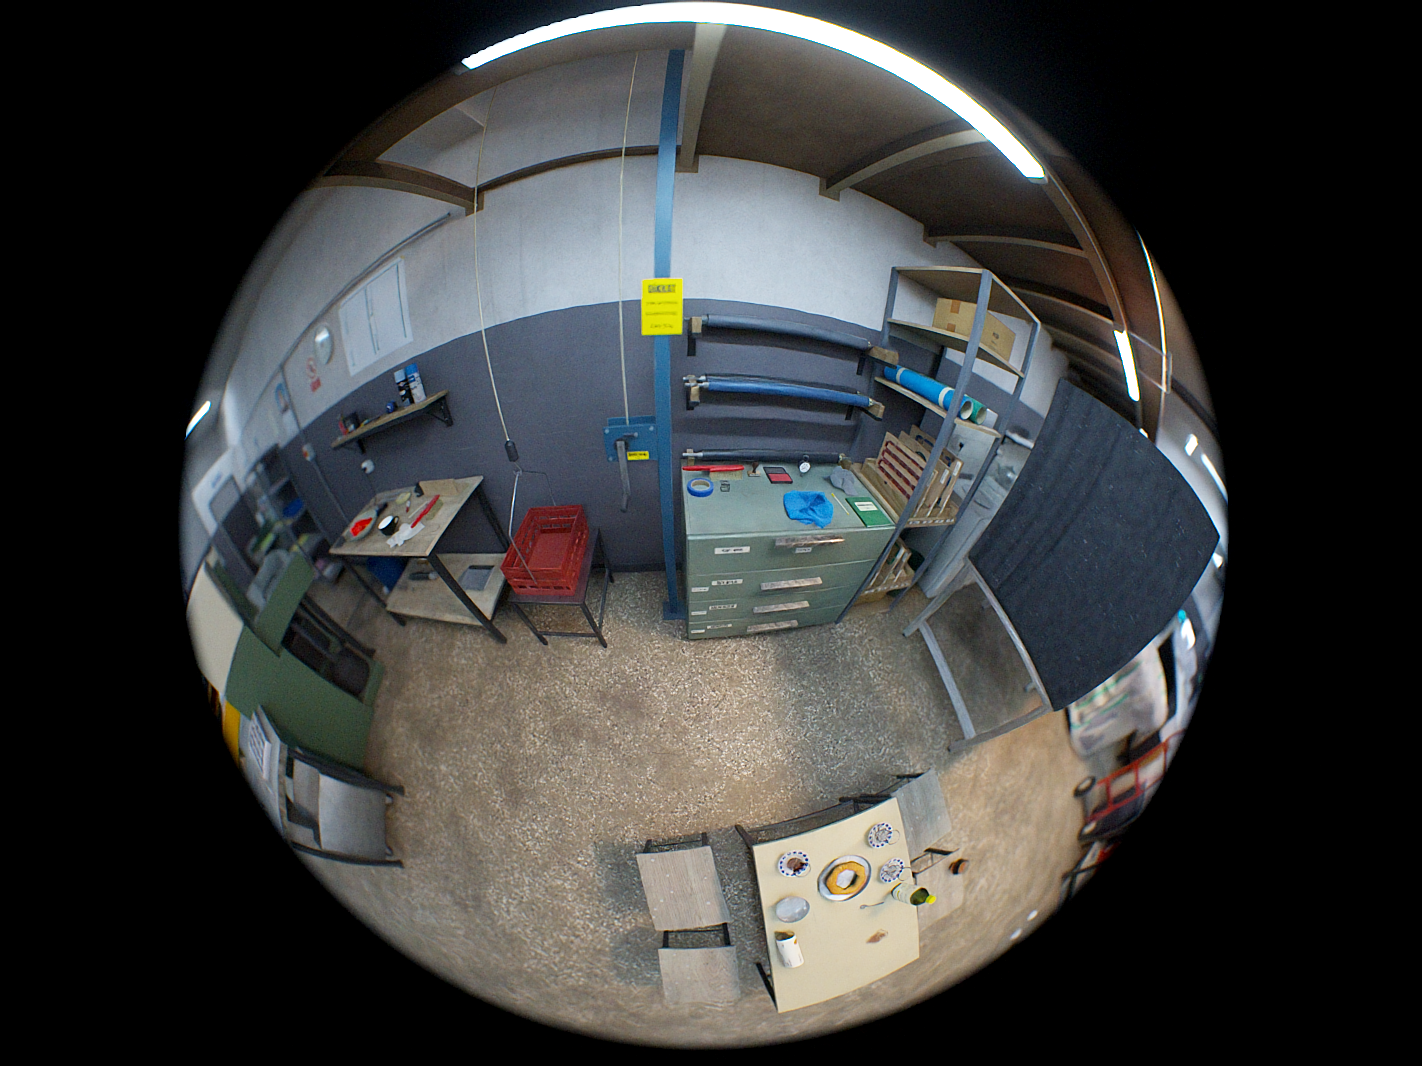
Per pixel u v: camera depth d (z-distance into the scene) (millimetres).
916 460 1053
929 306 878
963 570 1119
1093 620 316
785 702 1311
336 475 970
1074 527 452
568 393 1125
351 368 613
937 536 1681
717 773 1026
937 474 1021
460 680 1180
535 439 1246
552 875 493
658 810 865
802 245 755
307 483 859
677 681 1402
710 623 1422
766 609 1346
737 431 1360
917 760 933
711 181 551
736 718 1251
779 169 496
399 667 1086
